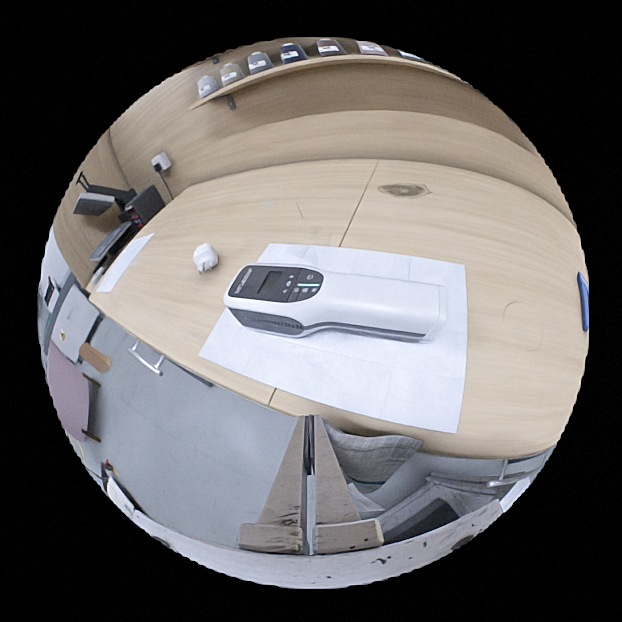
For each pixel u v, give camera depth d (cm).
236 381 23.8
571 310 16.7
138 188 92.2
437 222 32.2
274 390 22.5
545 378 14.8
